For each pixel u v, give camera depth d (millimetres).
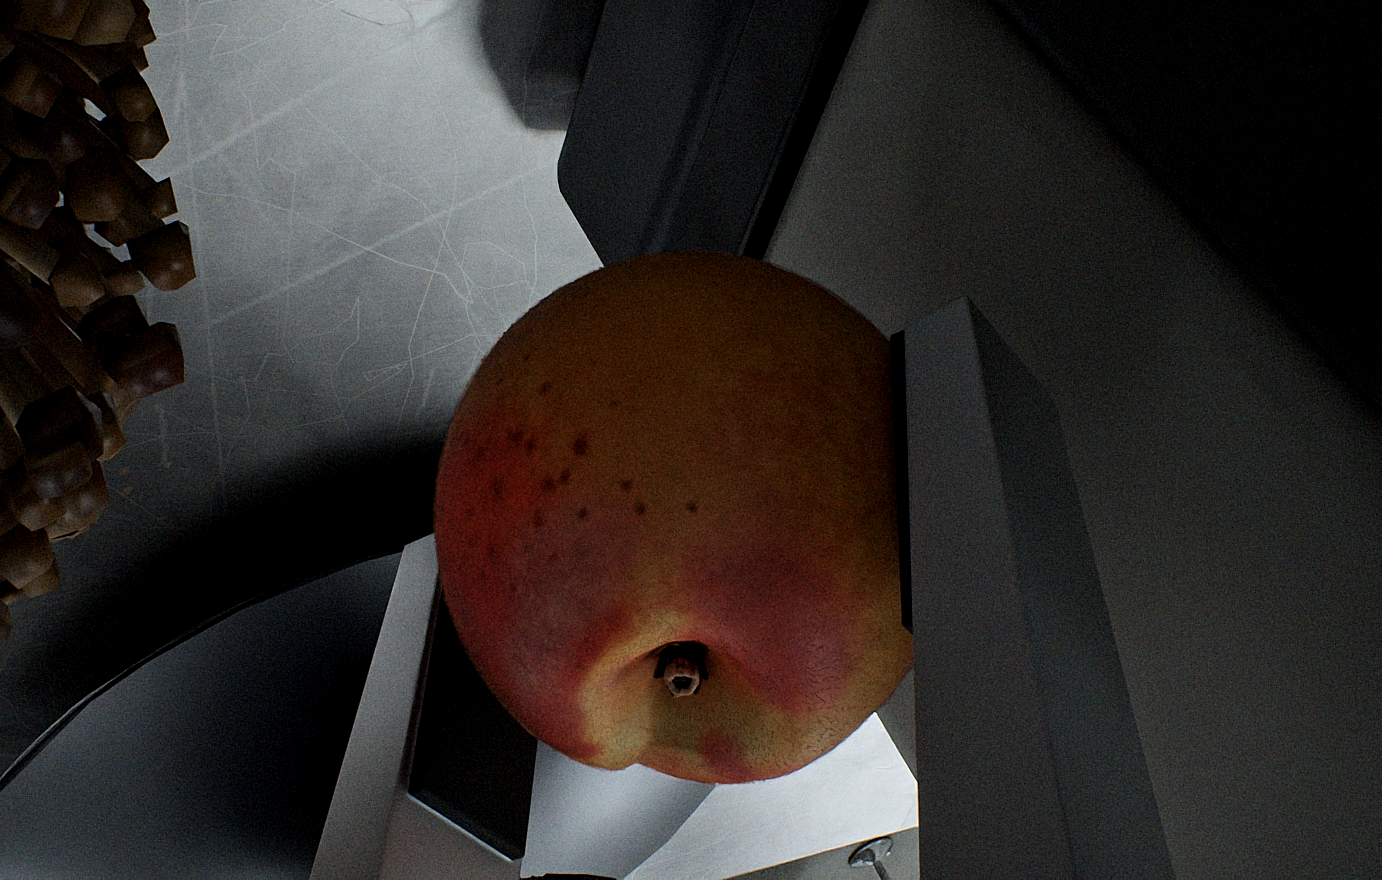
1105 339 175
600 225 271
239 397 305
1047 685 127
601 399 152
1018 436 149
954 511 141
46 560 149
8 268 129
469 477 160
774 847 544
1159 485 170
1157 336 169
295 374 306
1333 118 148
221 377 299
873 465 152
